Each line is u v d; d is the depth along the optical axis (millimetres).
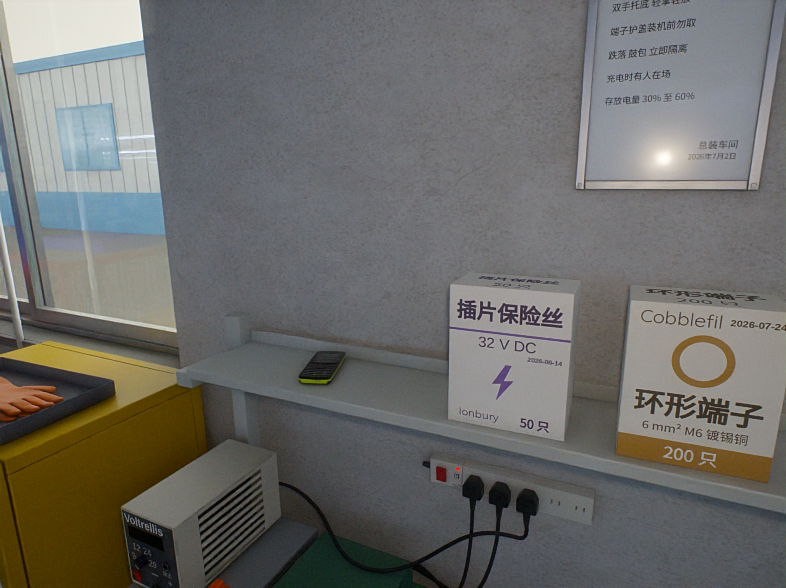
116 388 1164
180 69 1112
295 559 1005
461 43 839
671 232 763
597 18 744
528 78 806
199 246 1200
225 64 1057
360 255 1011
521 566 999
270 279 1126
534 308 656
